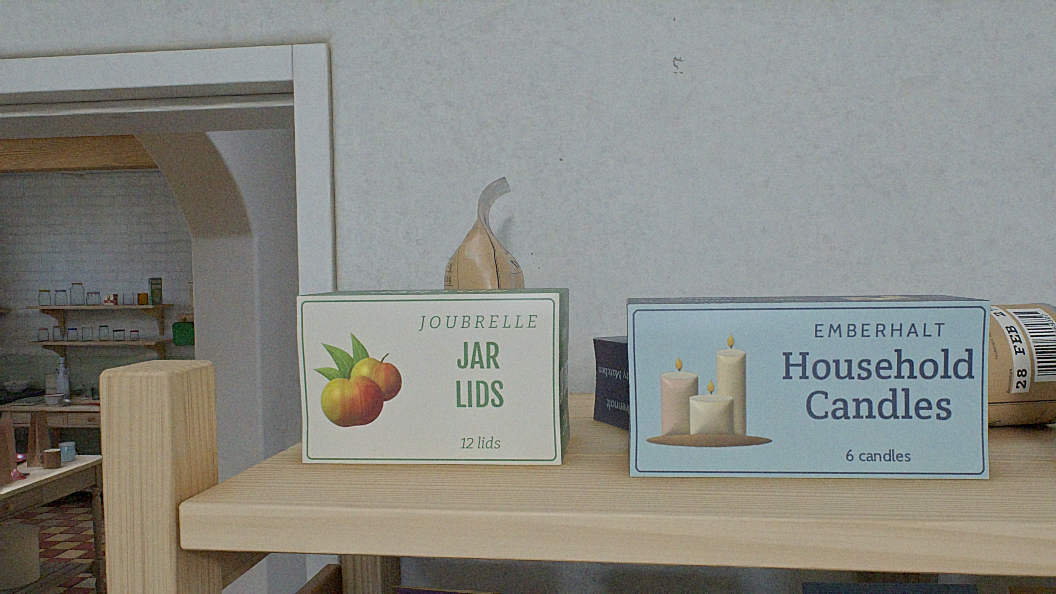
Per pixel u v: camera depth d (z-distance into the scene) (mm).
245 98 786
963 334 411
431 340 457
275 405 3207
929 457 414
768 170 681
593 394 692
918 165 667
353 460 463
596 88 696
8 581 4564
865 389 417
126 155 4980
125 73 749
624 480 421
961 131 661
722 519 361
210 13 736
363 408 462
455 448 458
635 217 697
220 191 2959
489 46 706
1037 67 652
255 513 388
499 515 373
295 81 729
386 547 380
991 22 655
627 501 385
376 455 462
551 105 702
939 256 667
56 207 7042
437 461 459
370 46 719
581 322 706
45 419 4816
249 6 731
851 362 416
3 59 765
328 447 464
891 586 593
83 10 751
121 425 392
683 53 686
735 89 682
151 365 410
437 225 719
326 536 384
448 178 716
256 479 434
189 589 405
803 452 420
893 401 416
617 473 435
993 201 661
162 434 390
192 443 409
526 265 710
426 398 459
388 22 716
